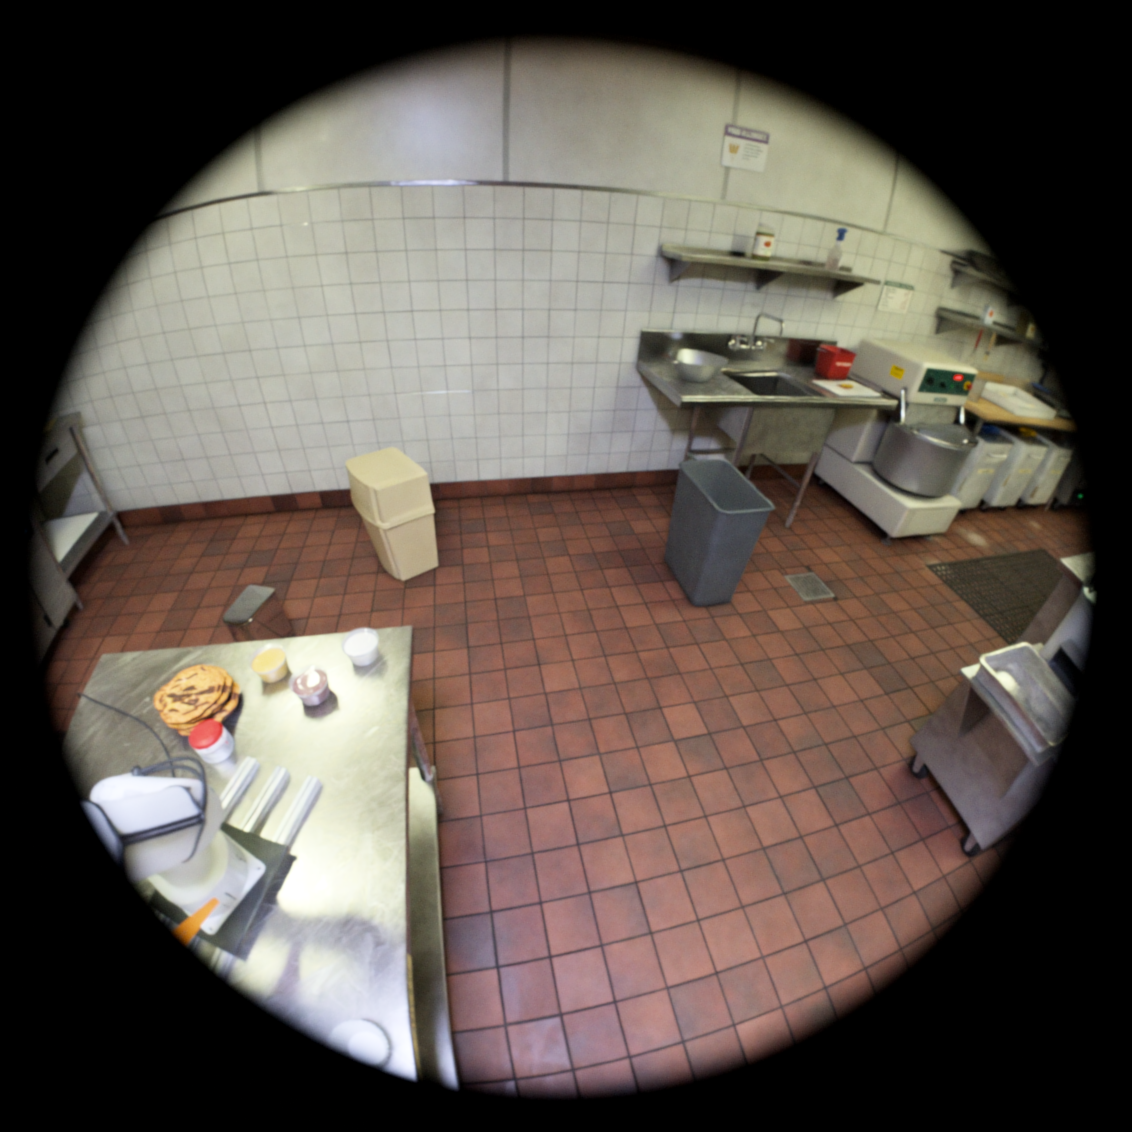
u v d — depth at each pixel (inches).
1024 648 46.55
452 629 89.65
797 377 113.49
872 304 114.93
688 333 111.02
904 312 117.37
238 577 98.21
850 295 112.43
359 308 94.18
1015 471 125.39
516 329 103.82
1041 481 132.17
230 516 116.84
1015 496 133.41
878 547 118.79
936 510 113.01
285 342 94.81
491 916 52.88
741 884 56.39
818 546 117.61
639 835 61.40
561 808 64.00
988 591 105.84
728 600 98.28
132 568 98.43
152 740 31.20
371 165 78.30
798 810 64.27
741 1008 45.02
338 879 25.64
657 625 92.99
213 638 84.18
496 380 110.18
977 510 139.51
